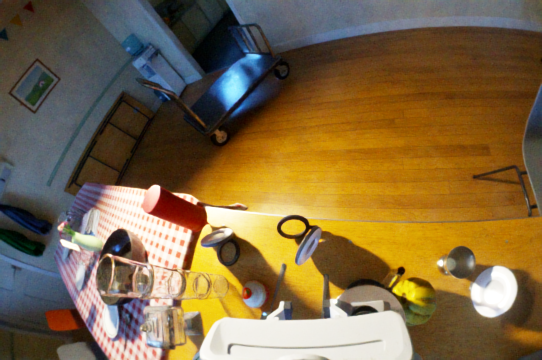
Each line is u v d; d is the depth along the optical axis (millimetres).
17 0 915
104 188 1170
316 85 1845
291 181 1445
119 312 611
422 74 1394
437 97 1242
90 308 688
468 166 941
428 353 250
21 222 1299
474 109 1060
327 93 1731
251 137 1854
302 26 2093
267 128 1823
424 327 283
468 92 1133
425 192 1011
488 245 293
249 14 2063
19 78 1290
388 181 1146
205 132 1702
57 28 1607
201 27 4415
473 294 247
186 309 520
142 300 597
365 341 132
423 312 248
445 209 913
